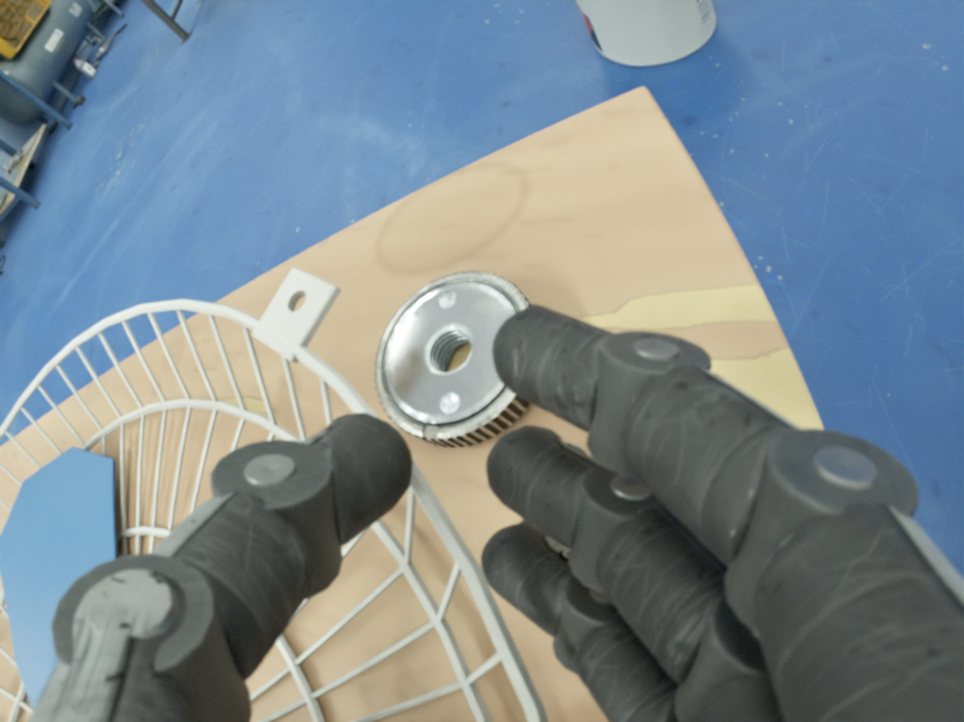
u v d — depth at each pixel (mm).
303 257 219
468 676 123
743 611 54
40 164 3694
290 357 145
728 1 1214
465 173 197
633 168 167
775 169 999
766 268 941
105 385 257
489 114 1402
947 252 785
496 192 187
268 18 2411
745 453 58
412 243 195
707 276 144
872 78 963
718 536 58
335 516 91
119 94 3208
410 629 142
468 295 159
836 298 861
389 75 1681
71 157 3199
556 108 1310
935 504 671
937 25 935
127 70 3405
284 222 1606
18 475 279
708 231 148
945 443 693
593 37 1280
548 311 96
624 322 150
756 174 1014
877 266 842
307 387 191
